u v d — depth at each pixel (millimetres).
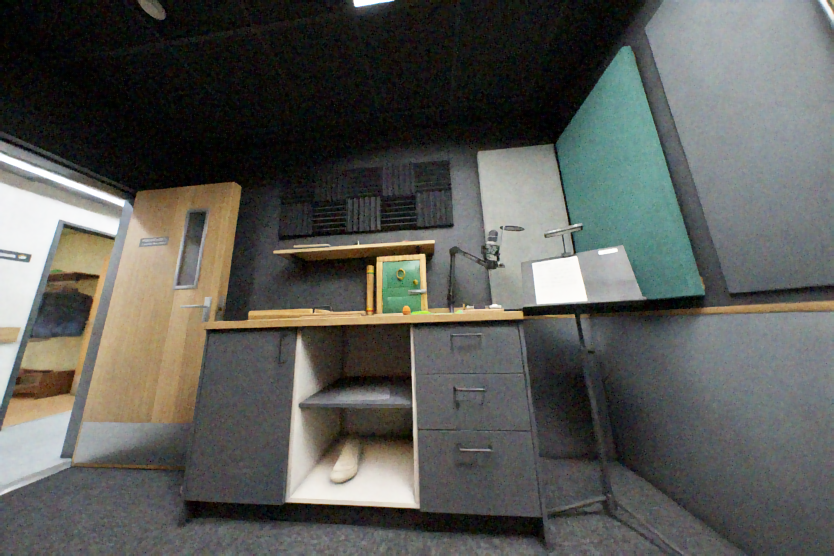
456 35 1285
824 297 585
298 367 1026
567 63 1446
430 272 1623
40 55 1317
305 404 1005
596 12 1208
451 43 1323
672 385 961
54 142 1361
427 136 1855
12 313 1995
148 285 1562
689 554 759
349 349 1537
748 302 726
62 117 1405
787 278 637
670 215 895
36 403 2652
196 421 1006
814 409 602
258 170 1966
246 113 1714
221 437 980
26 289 2070
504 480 841
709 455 841
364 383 1309
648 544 796
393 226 1690
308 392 1093
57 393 2967
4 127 1201
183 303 1506
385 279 1421
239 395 1009
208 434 989
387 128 1886
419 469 877
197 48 1308
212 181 1995
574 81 1498
